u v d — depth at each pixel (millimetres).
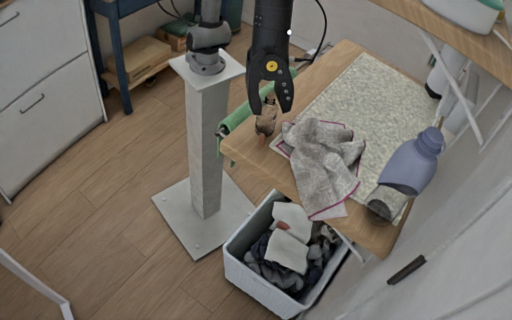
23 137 1333
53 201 1496
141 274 1362
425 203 525
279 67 545
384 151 696
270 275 1233
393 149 704
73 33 1281
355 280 722
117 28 1435
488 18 256
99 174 1636
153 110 1952
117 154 1727
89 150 1718
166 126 1887
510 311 136
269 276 1231
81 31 1317
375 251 575
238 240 1259
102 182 1610
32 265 1271
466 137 469
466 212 302
